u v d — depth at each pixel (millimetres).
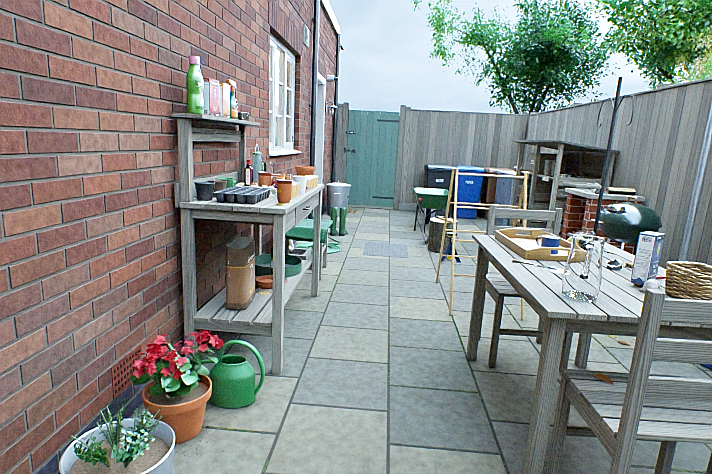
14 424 1316
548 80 9619
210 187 2272
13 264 1280
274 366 2354
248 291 2485
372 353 2649
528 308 3540
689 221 3138
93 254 1627
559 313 1394
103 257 1686
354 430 1936
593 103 5363
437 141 8062
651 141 4121
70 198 1492
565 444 1917
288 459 1741
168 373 1697
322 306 3354
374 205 8383
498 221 6977
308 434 1894
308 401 2131
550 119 6778
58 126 1415
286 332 2872
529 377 2465
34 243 1348
